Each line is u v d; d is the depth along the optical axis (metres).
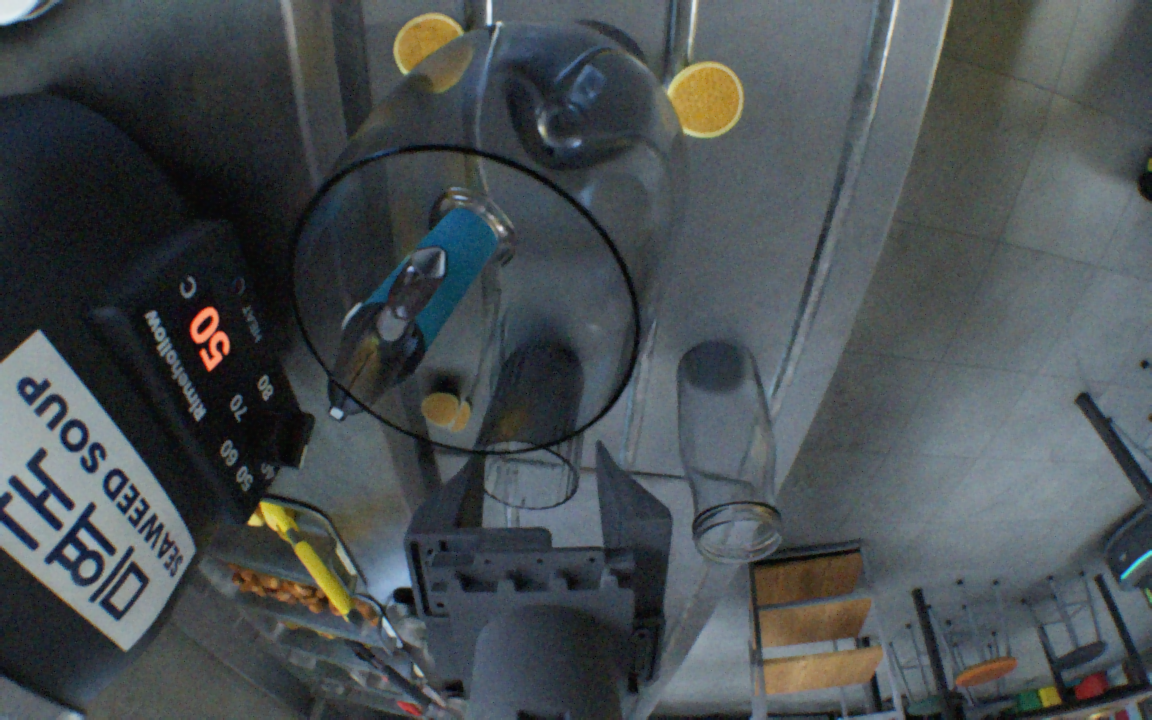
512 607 0.189
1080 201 0.944
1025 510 1.706
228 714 0.796
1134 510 1.665
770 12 0.217
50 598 0.134
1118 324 1.125
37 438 0.134
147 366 0.175
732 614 2.390
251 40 0.200
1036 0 0.704
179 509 0.212
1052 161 0.906
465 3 0.230
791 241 0.295
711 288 0.323
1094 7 0.668
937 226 1.072
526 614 0.185
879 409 1.451
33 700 0.123
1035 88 0.819
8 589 0.118
